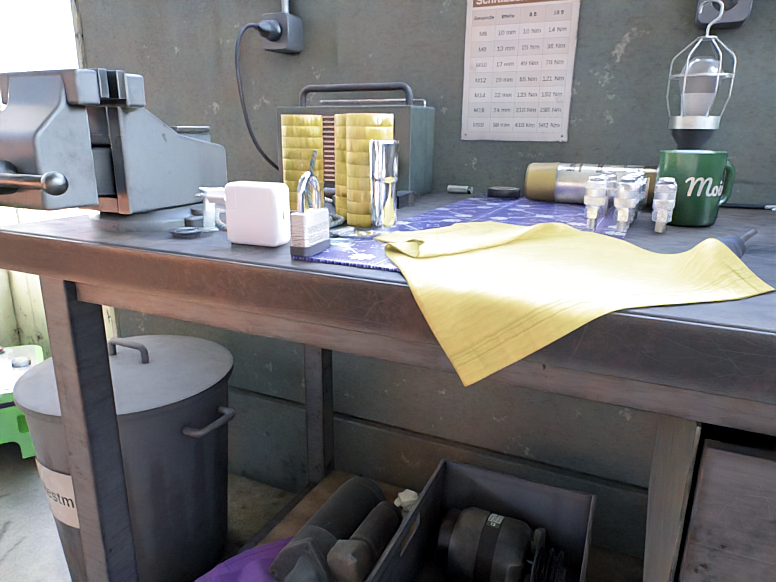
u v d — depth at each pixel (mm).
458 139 1174
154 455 1130
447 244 551
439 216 794
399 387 1386
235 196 588
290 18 1220
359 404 1451
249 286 530
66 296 715
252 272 525
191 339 1416
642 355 393
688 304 410
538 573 983
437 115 1181
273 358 1538
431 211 842
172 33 1419
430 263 503
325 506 1118
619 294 420
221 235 654
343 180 761
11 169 558
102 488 802
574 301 408
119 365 1214
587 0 1013
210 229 679
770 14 908
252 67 1344
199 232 640
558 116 1077
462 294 437
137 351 1291
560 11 1032
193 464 1201
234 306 544
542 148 1107
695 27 955
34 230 673
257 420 1621
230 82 1381
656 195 693
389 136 701
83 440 774
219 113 1417
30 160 555
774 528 416
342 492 1154
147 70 1482
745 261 549
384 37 1189
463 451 1352
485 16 1089
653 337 387
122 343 1241
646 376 395
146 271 585
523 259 523
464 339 436
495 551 989
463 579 1015
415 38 1162
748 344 363
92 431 775
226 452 1339
